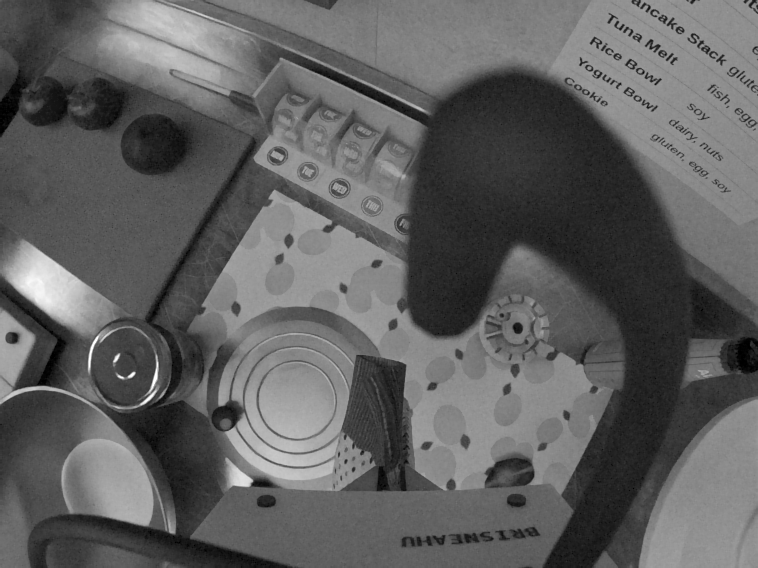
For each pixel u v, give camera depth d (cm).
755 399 31.1
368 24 35.9
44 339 43.3
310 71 41.4
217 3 43.3
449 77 37.5
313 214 49.3
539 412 45.9
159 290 46.6
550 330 47.4
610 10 22.1
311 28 40.6
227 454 44.7
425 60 37.0
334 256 48.5
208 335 47.0
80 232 47.6
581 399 46.1
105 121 47.9
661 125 27.9
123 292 46.5
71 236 47.5
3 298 45.1
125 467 44.4
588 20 23.8
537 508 11.9
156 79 52.5
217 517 11.8
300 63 43.5
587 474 44.7
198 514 43.8
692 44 20.3
